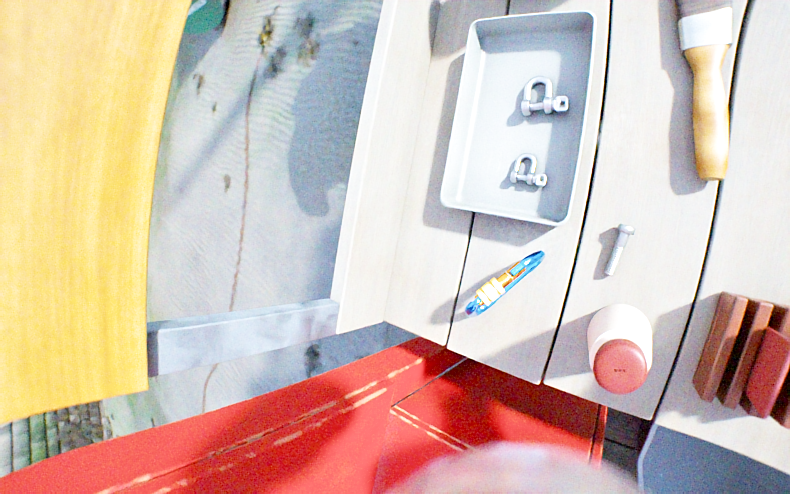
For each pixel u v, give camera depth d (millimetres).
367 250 395
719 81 219
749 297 209
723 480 586
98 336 172
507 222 358
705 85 225
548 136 328
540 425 468
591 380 301
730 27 213
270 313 305
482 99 371
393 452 456
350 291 386
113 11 142
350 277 381
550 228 331
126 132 167
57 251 147
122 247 178
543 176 324
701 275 251
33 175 132
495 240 366
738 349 201
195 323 248
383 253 422
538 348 335
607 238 297
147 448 221
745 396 197
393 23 344
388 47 347
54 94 132
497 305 363
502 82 356
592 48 270
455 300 398
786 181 205
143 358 199
